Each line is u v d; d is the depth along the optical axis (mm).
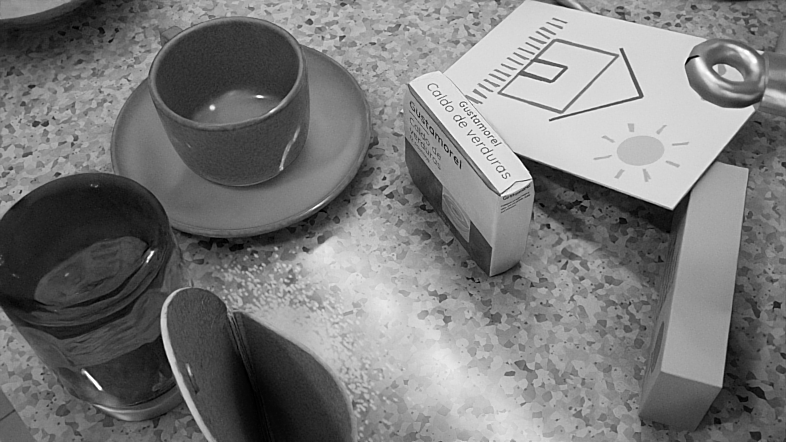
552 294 461
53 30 588
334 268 474
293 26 584
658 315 437
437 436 418
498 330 450
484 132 432
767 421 418
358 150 502
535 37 557
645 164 451
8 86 559
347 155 506
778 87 326
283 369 385
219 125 449
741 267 467
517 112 507
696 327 393
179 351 299
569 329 449
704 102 474
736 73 485
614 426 418
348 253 479
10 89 558
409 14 588
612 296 459
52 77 563
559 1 578
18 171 519
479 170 419
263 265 475
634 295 459
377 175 510
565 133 484
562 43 545
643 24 577
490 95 525
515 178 416
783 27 529
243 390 411
